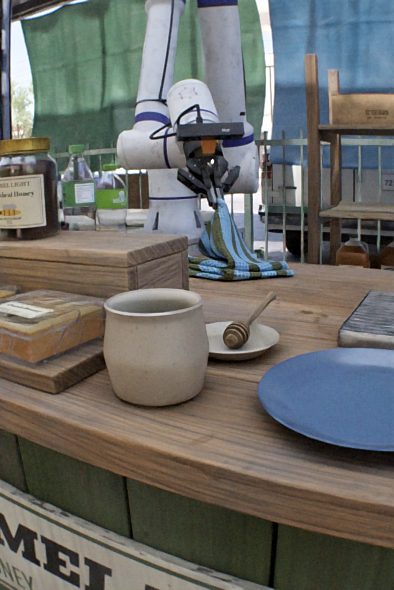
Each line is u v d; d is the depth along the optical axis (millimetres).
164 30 1224
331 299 724
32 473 480
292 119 3358
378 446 316
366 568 316
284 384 427
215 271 864
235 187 1551
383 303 624
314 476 309
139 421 392
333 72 2206
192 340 406
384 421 362
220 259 964
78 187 932
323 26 3095
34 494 490
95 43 3998
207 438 364
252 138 1507
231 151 1484
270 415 395
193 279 876
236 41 1342
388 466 311
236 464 328
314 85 1915
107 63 4043
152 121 1177
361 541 288
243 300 736
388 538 278
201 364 417
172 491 356
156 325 391
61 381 444
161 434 371
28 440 468
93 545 442
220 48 1338
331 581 334
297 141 3100
